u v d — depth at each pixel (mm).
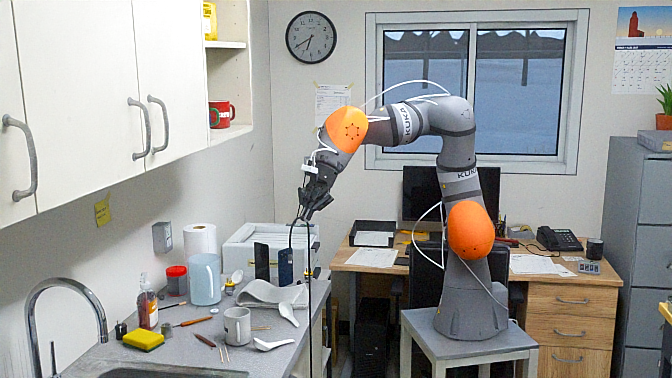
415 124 1904
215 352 1787
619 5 3179
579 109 3311
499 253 2529
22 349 1528
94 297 1394
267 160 3597
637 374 2961
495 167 3329
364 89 3513
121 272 1991
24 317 1434
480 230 1988
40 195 1074
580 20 3212
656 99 3247
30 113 1042
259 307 2097
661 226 2792
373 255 3180
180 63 1621
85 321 1797
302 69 3551
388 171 3594
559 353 2946
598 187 3400
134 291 2079
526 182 3465
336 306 3577
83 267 1778
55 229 1643
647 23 3171
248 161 3248
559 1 3226
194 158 2544
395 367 3473
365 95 3514
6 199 991
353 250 3267
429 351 2041
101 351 1799
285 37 3481
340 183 3663
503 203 3515
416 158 3568
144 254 2141
